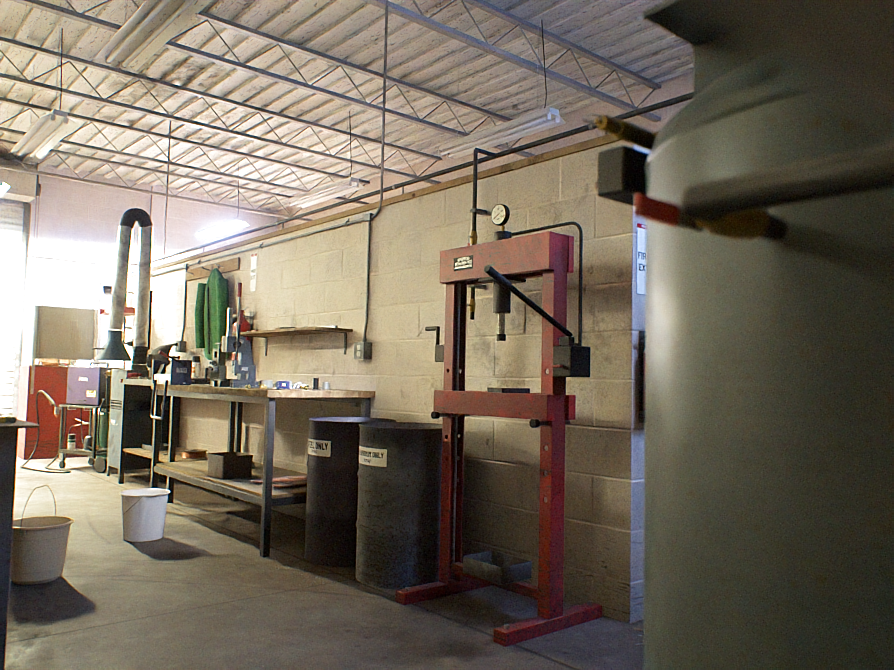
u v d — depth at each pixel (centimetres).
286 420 521.2
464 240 386.8
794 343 63.5
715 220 58.0
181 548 406.0
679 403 74.4
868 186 46.5
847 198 61.5
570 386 326.8
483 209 377.0
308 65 635.5
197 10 386.2
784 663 62.5
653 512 80.0
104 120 797.8
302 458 501.1
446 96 696.6
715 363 69.8
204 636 270.9
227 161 941.2
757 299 66.3
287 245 534.9
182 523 473.5
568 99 698.9
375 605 312.4
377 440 344.6
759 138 67.0
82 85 701.3
